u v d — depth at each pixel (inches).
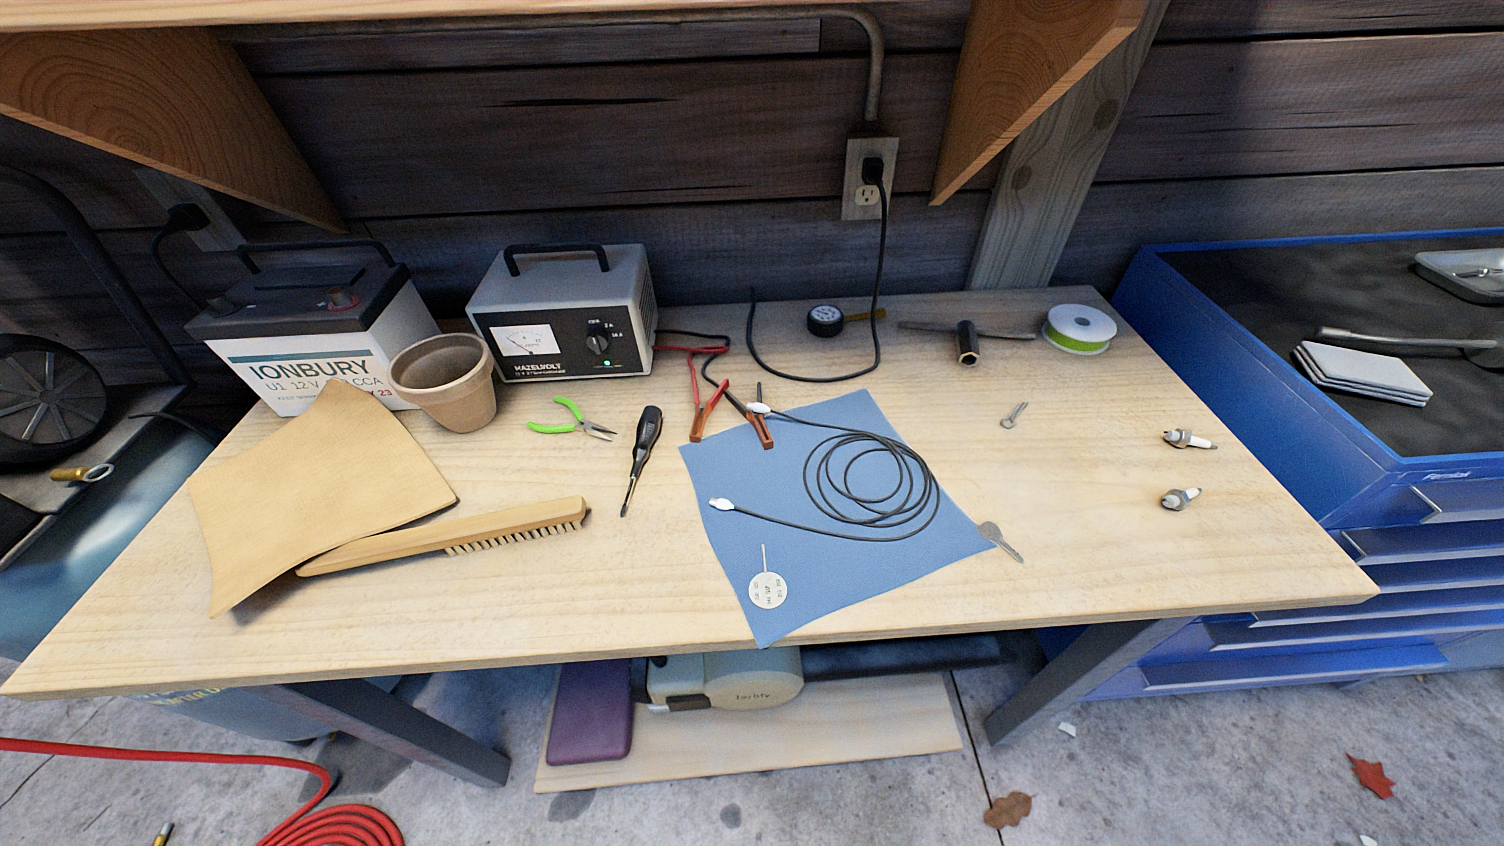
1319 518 23.49
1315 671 37.53
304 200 27.14
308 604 20.06
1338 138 30.13
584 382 28.88
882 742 43.89
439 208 29.70
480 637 19.03
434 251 31.58
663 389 28.34
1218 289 29.96
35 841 42.89
